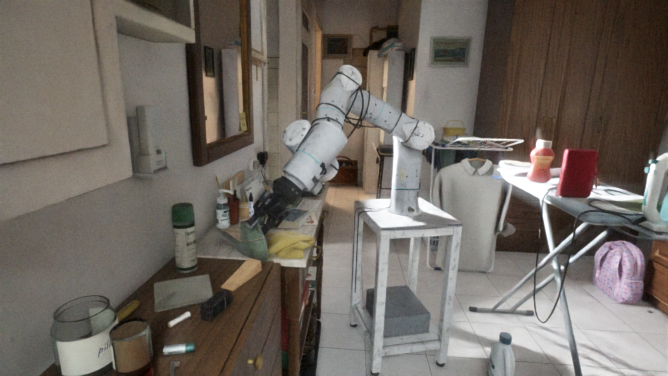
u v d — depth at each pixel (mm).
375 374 1632
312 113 4115
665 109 2634
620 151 2728
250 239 925
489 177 2284
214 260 931
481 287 2439
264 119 1867
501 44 2755
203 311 674
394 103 3811
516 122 2738
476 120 3248
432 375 1650
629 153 2726
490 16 3005
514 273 2648
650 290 2236
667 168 986
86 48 375
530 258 2908
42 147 326
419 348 1649
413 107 3330
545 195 1348
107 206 698
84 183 383
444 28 3153
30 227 531
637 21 2517
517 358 1770
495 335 1941
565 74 2638
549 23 2567
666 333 1989
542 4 2539
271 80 3900
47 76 329
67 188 361
